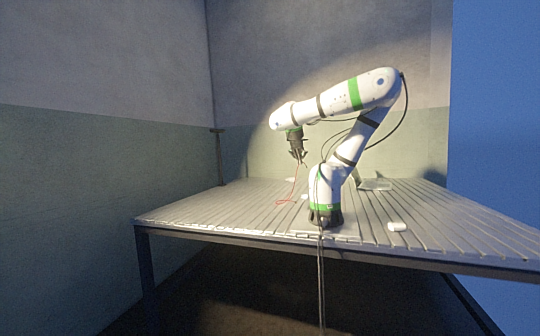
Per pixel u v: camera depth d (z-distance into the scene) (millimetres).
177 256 1811
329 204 789
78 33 1141
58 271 1039
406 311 1240
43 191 992
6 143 883
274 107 2161
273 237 798
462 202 1027
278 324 1199
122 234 1352
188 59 2000
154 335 1143
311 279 1579
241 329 1180
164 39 1721
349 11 1835
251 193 1482
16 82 914
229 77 2286
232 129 2351
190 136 2005
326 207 791
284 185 1706
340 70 1916
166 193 1708
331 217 782
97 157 1219
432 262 633
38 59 984
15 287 899
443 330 1105
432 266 634
